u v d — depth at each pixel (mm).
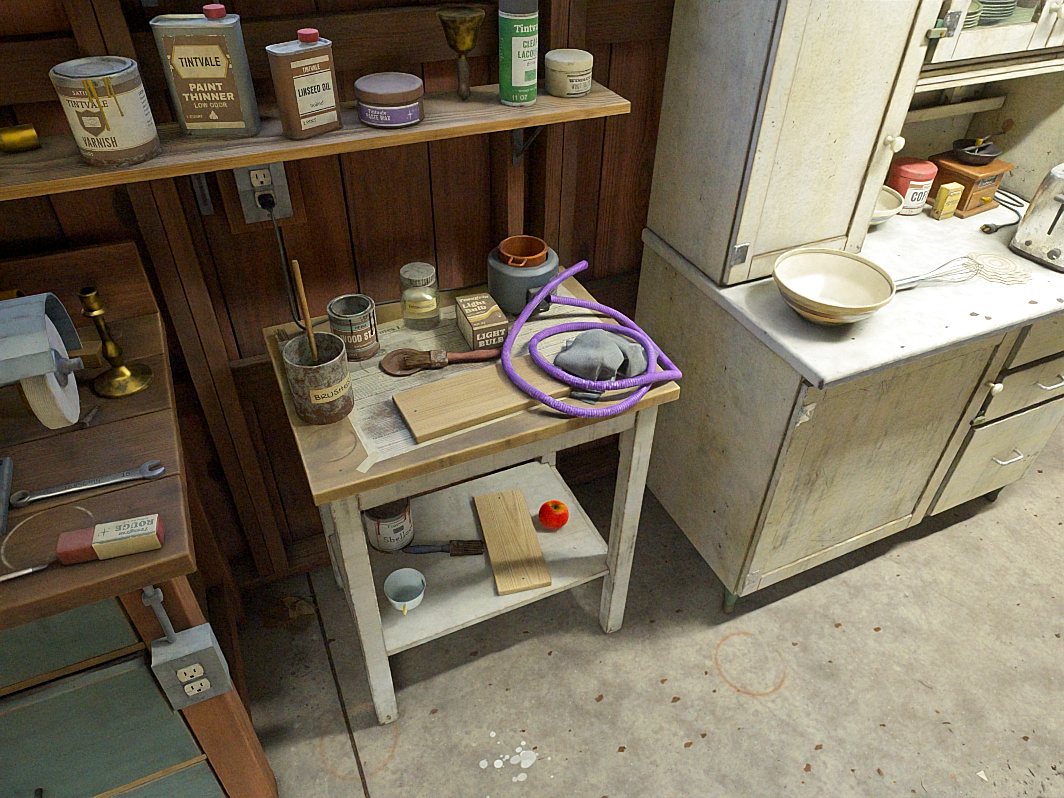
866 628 1910
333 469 1197
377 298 1704
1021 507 2248
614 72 1621
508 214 1614
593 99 1357
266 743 1650
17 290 1062
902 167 1813
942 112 1874
